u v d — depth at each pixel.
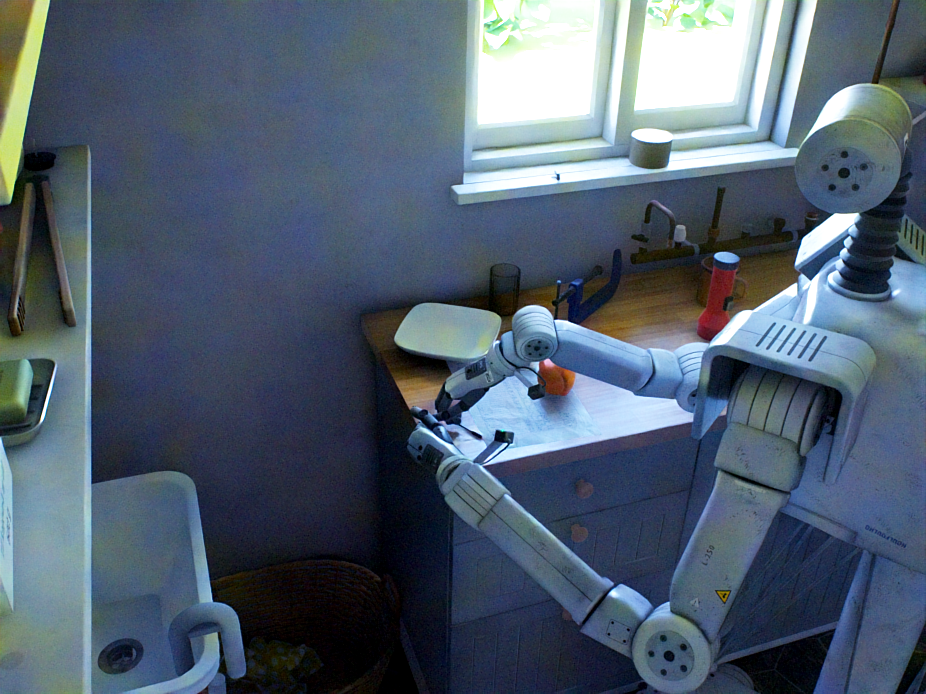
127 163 1.611
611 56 1.953
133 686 1.347
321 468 2.111
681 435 1.635
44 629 0.575
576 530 1.683
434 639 1.882
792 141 2.094
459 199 1.818
